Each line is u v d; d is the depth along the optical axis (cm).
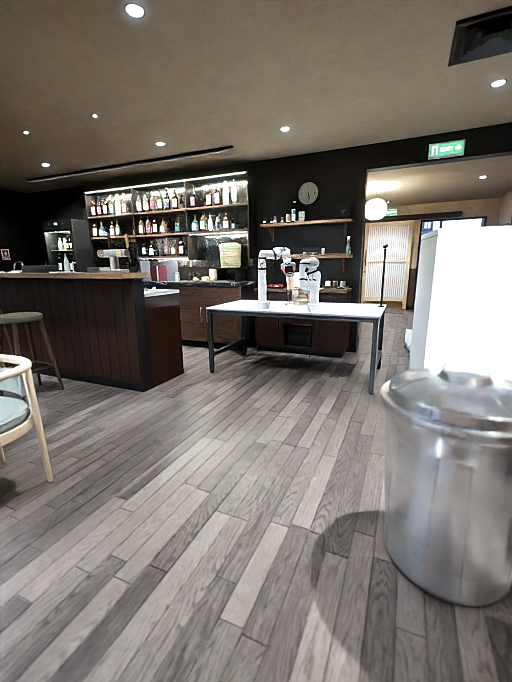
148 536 146.0
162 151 400.4
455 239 223.7
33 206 625.0
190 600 118.2
